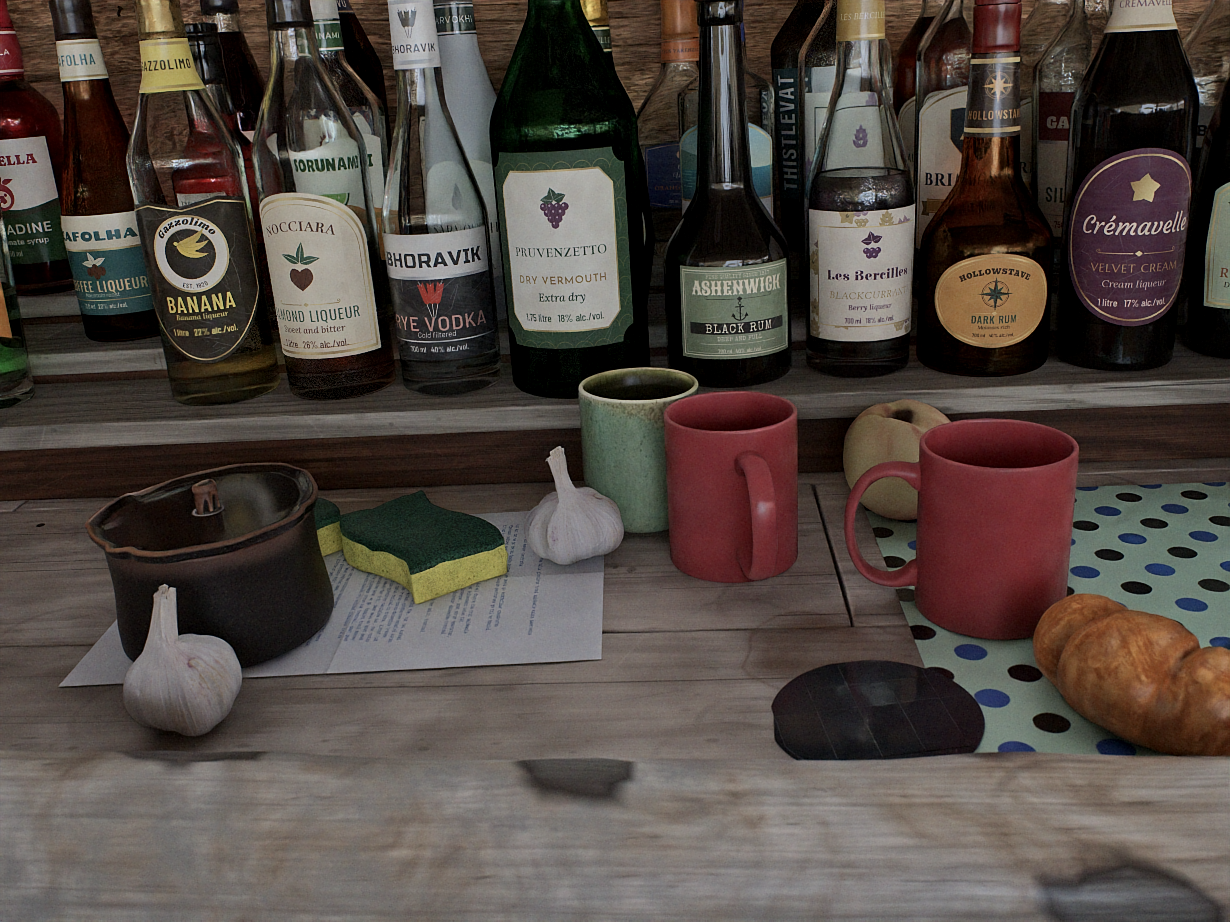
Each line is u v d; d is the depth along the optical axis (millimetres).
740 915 379
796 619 622
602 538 688
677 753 511
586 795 397
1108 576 644
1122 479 782
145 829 403
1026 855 376
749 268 793
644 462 709
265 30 1082
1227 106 777
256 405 862
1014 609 576
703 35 775
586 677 578
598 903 383
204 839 400
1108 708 478
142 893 396
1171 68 742
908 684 548
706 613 635
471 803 400
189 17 1082
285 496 638
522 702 559
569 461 836
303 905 390
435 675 589
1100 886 371
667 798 397
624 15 1059
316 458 847
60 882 399
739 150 794
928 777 402
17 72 1031
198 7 1079
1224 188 781
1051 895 371
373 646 620
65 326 1058
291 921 392
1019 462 623
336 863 392
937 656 573
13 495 872
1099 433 805
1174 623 492
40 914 400
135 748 540
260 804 408
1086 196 782
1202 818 381
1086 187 781
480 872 388
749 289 798
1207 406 794
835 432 816
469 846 391
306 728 548
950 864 377
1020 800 390
